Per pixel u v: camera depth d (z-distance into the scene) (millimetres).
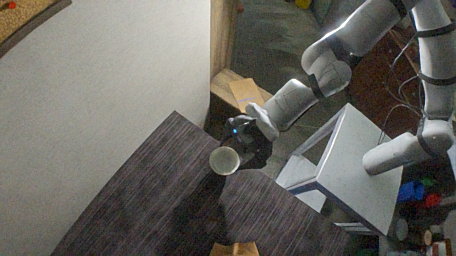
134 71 428
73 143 371
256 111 346
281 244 454
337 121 678
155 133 581
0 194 219
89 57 293
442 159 661
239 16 2136
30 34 169
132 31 344
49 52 214
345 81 271
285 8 2371
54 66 237
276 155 1335
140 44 388
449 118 253
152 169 530
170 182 517
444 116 258
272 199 510
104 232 435
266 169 1285
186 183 519
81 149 405
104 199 477
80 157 415
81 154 413
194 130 592
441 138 257
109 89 390
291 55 1843
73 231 421
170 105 685
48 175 335
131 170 523
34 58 195
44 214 362
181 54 549
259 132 388
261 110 359
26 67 190
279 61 1780
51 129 295
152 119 635
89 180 494
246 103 934
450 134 239
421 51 231
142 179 514
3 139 199
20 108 211
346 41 250
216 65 949
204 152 562
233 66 1700
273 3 2414
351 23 233
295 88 325
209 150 566
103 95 384
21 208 281
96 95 365
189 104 818
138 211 473
